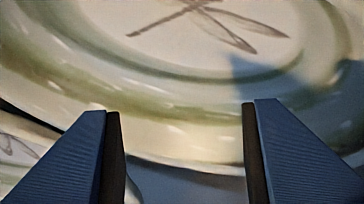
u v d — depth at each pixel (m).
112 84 0.200
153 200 0.313
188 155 0.204
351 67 0.170
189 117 0.203
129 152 0.206
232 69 0.188
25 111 0.197
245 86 0.192
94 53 0.193
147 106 0.203
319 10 0.158
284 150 0.120
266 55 0.179
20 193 0.114
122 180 0.135
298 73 0.181
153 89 0.201
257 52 0.179
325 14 0.158
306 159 0.117
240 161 0.200
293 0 0.158
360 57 0.165
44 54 0.192
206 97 0.199
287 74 0.183
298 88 0.185
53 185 0.115
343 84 0.175
